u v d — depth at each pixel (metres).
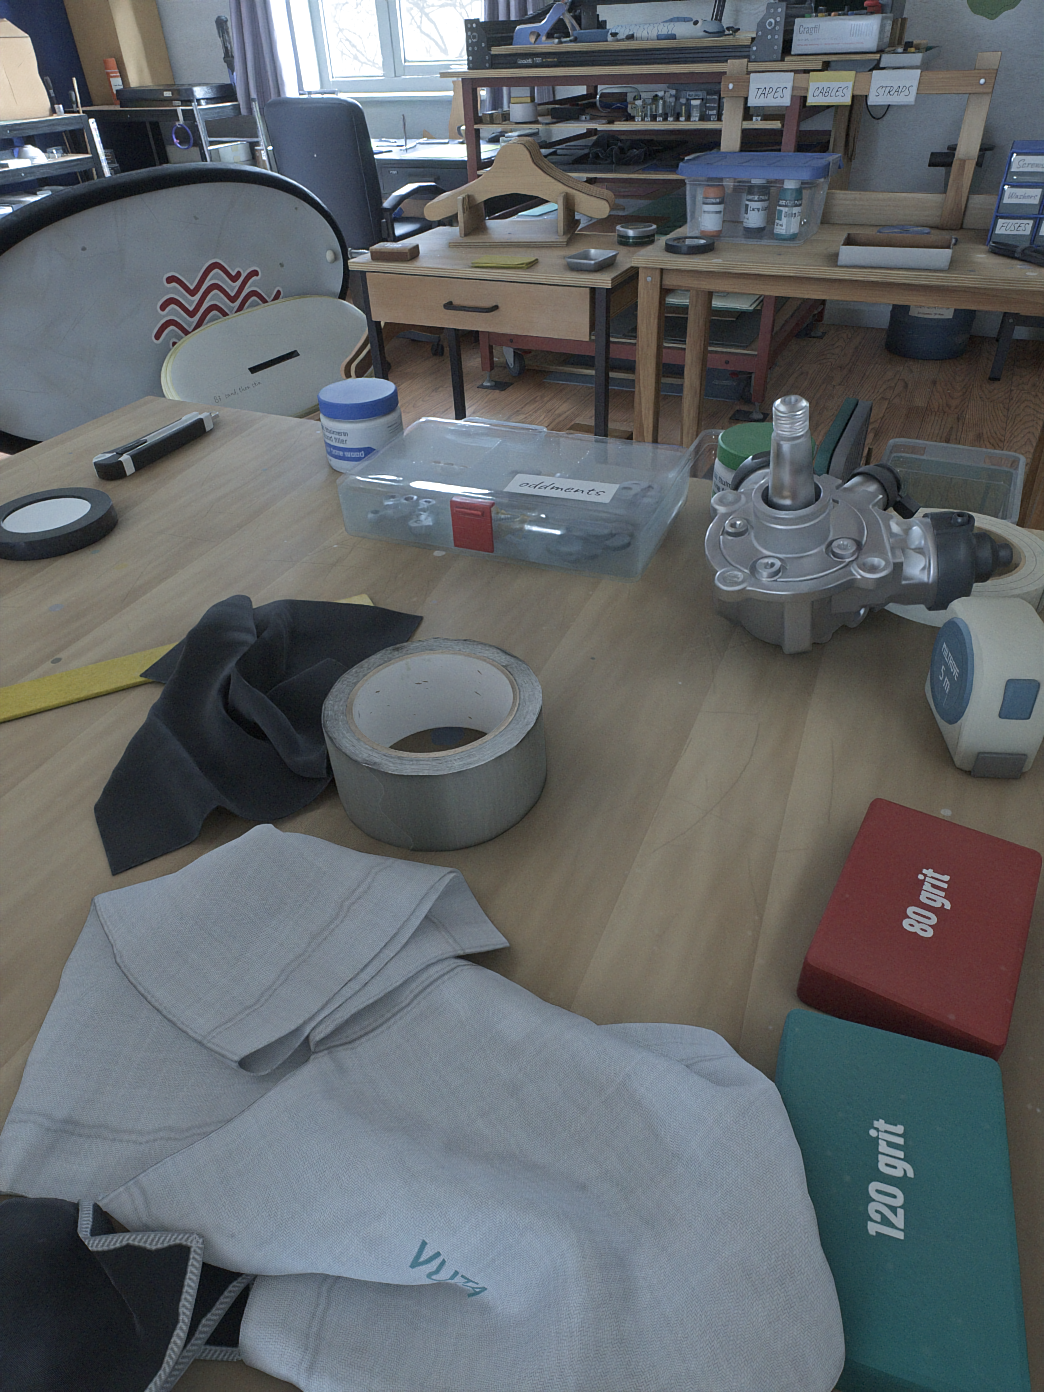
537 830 0.406
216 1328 0.253
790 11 2.519
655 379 1.779
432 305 1.882
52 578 0.616
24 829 0.419
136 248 2.023
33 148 4.024
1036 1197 0.273
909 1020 0.302
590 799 0.420
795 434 0.432
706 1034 0.316
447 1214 0.246
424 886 0.352
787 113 2.557
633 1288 0.236
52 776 0.449
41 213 1.833
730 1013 0.327
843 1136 0.266
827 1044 0.290
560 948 0.353
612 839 0.399
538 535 0.639
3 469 0.780
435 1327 0.248
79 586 0.606
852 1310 0.230
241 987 0.328
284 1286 0.255
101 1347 0.239
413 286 1.876
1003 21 3.207
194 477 0.749
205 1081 0.310
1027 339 3.720
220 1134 0.277
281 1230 0.251
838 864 0.382
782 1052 0.291
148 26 4.526
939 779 0.422
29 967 0.356
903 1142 0.264
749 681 0.489
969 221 1.718
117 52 4.438
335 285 2.537
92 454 0.800
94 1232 0.254
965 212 1.713
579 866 0.387
